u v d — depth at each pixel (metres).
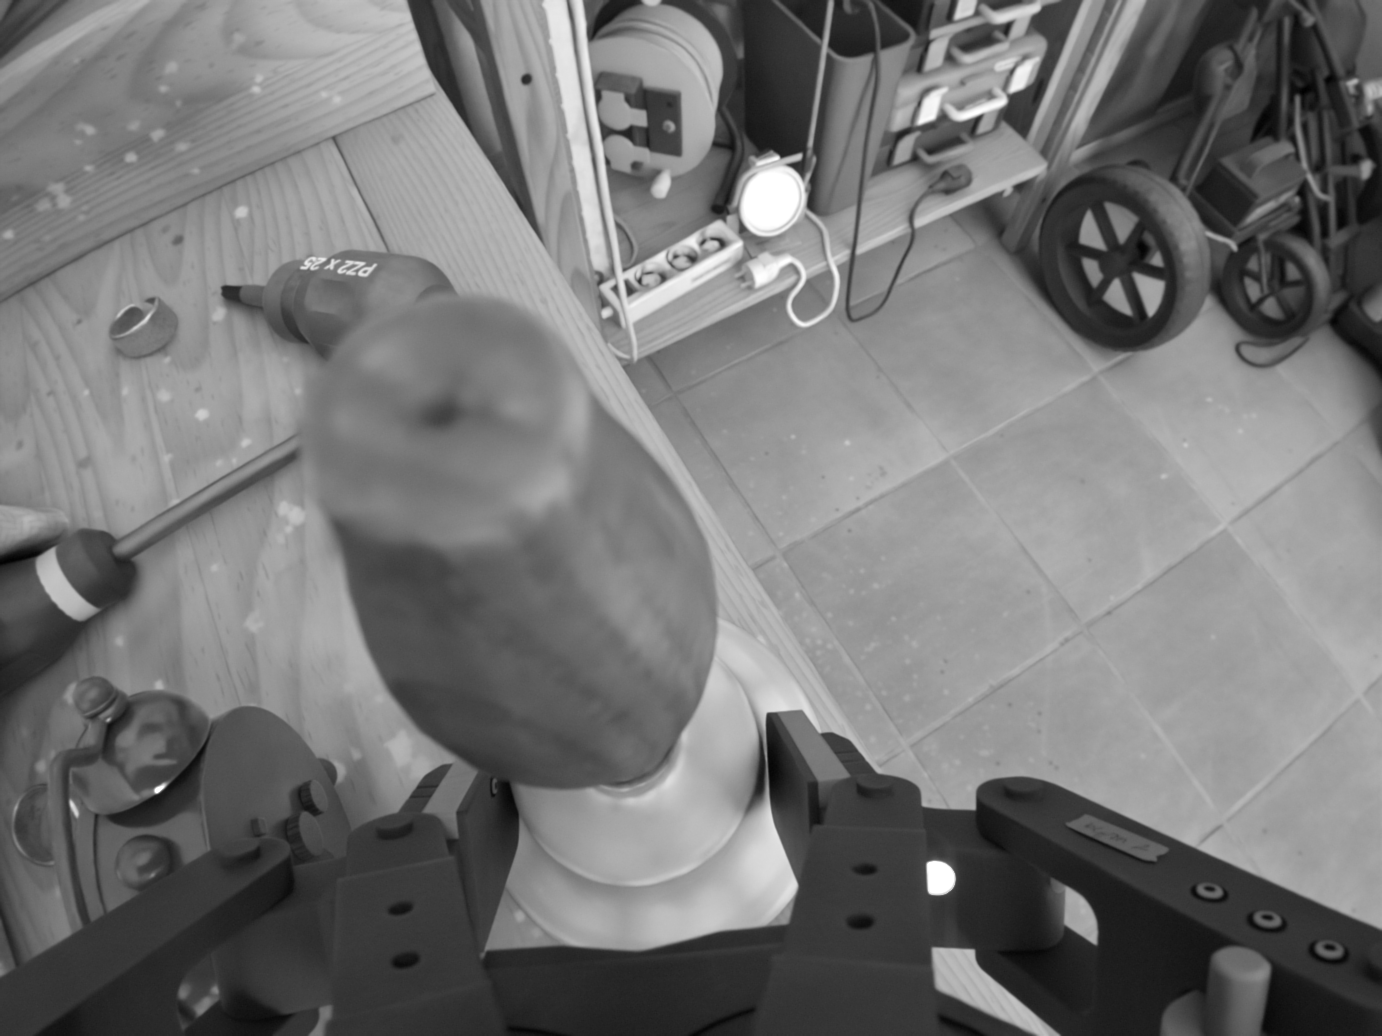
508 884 0.162
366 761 0.179
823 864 0.072
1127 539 1.124
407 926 0.065
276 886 0.086
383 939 0.063
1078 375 1.244
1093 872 0.077
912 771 0.995
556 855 0.122
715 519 0.204
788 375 1.246
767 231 1.048
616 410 0.217
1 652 0.167
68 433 0.217
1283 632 1.062
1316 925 0.060
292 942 0.085
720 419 1.214
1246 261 1.228
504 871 0.124
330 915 0.087
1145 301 1.308
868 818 0.092
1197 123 1.067
